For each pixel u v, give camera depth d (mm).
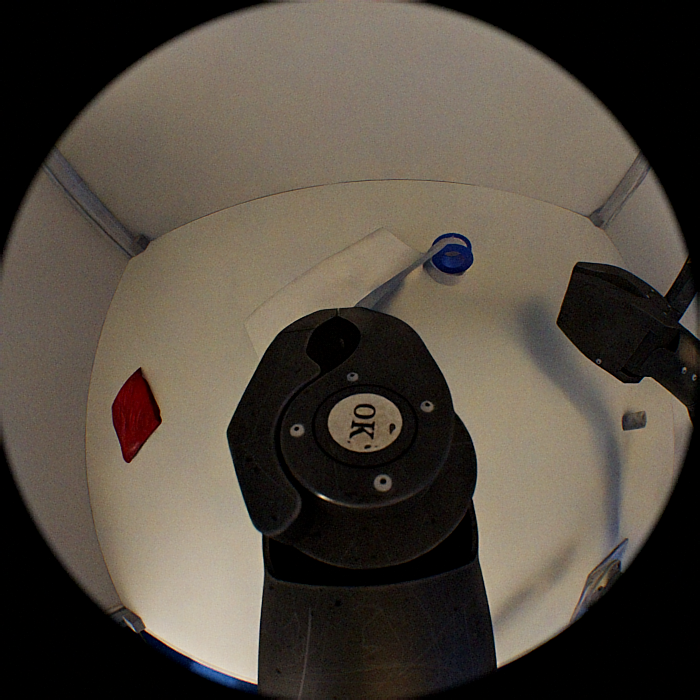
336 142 288
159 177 257
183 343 274
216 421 232
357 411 53
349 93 196
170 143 202
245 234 341
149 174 239
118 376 268
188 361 263
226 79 131
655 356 60
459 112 208
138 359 274
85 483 189
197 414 237
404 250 220
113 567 126
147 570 144
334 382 63
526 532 151
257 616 133
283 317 234
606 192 224
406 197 344
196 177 294
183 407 241
